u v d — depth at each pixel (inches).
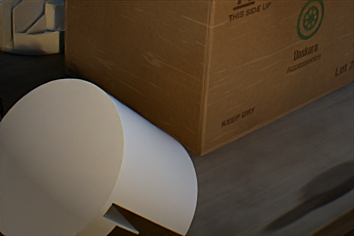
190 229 26.69
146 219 27.02
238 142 32.25
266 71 32.39
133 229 24.21
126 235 26.10
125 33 32.66
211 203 28.20
